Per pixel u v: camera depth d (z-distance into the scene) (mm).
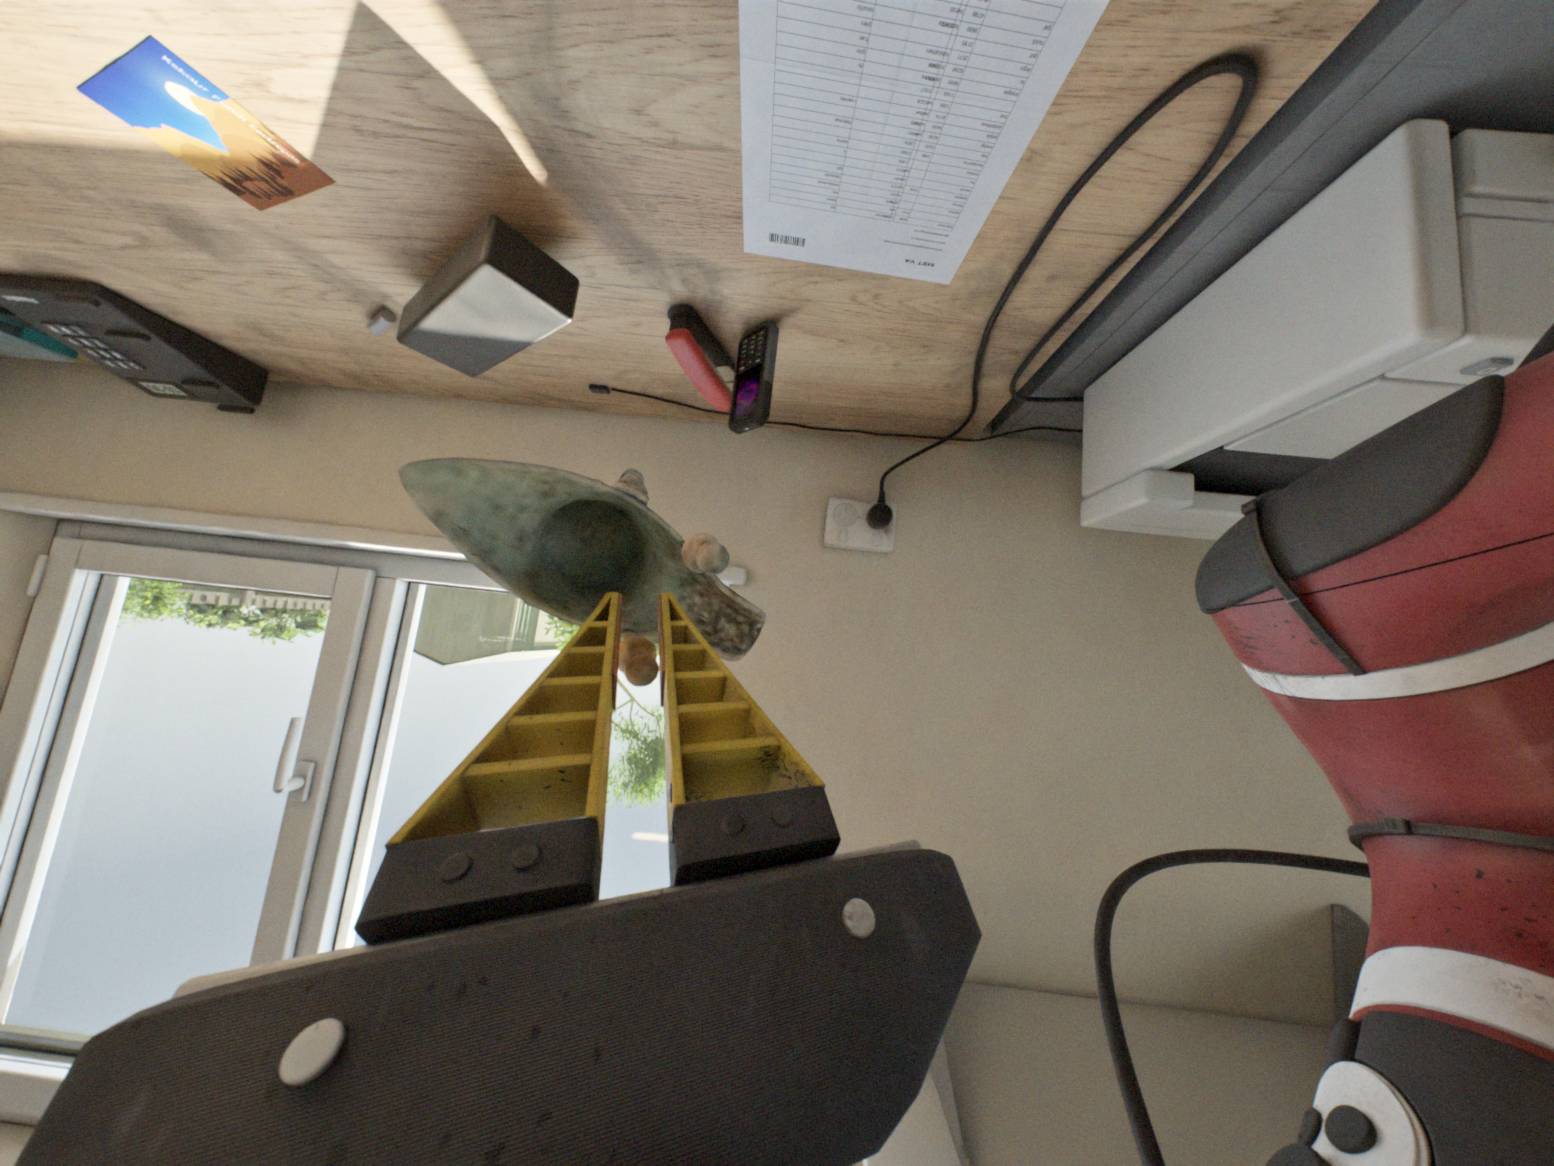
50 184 445
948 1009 74
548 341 616
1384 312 302
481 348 515
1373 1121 135
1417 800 185
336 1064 54
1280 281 374
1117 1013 203
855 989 70
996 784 745
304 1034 55
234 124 366
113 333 639
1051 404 689
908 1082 64
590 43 291
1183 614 774
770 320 528
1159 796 739
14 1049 798
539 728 108
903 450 817
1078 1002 690
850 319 513
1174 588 780
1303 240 359
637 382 697
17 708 836
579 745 115
